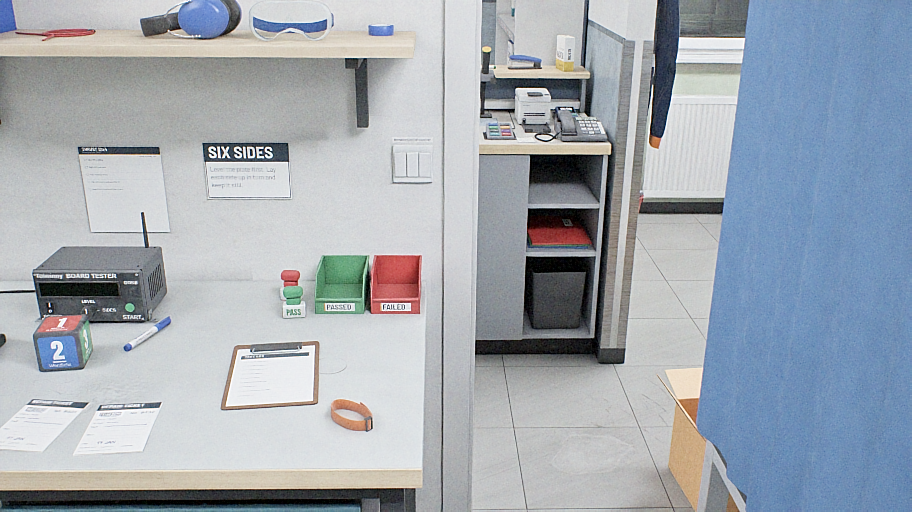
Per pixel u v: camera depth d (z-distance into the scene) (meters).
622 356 3.416
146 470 1.260
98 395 1.463
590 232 3.403
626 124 3.066
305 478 1.271
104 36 1.621
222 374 1.537
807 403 1.246
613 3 3.157
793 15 1.270
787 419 1.283
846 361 1.102
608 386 3.254
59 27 1.743
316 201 1.896
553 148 3.093
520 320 3.361
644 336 3.665
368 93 1.810
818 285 1.195
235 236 1.921
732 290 1.547
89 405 1.431
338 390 1.488
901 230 0.984
